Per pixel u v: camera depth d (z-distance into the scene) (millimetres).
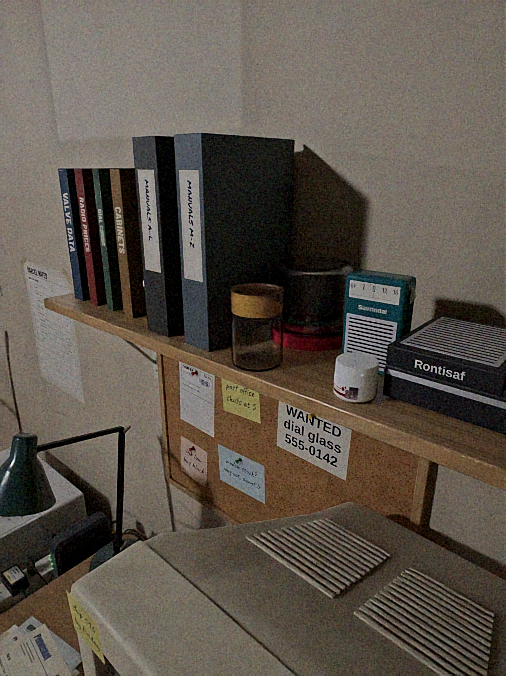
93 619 429
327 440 800
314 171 696
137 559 480
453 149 563
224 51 748
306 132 688
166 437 1133
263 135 740
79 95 1036
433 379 459
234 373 576
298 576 494
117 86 943
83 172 758
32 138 1221
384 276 525
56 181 1197
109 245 768
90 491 1571
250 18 701
